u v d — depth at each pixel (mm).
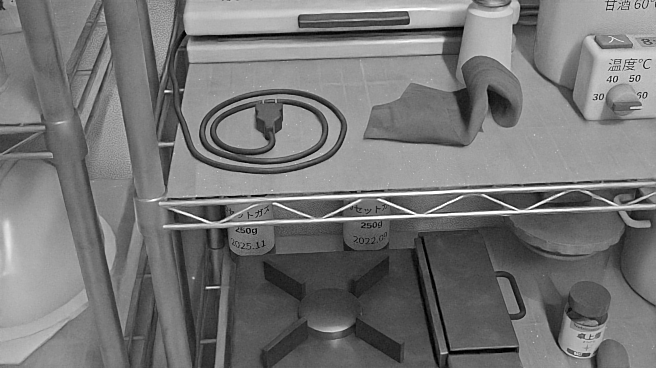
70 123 654
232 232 1164
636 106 762
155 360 1432
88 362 1170
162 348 1416
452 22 895
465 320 985
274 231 1198
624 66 762
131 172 1203
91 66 1102
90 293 758
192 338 1353
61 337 1066
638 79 771
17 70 1099
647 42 772
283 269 1062
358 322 989
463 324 979
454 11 888
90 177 1204
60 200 956
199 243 1287
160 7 1060
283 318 1033
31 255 909
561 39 830
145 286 1332
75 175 682
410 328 1016
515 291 1043
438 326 983
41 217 926
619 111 771
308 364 969
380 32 914
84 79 1112
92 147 1175
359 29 896
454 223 1293
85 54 1091
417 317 1032
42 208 930
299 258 1129
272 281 1083
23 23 605
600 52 760
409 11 885
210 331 1399
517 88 785
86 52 1090
